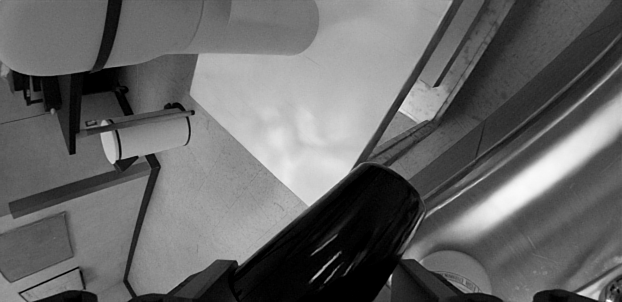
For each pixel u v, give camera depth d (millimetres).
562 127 182
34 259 2028
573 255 192
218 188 2041
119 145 1633
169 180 2485
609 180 165
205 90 503
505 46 873
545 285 211
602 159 166
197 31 222
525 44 830
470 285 209
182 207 2461
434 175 646
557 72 472
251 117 450
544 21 767
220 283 77
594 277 180
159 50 215
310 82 373
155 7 177
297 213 1647
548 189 198
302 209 1617
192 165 2178
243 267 82
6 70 1461
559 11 725
